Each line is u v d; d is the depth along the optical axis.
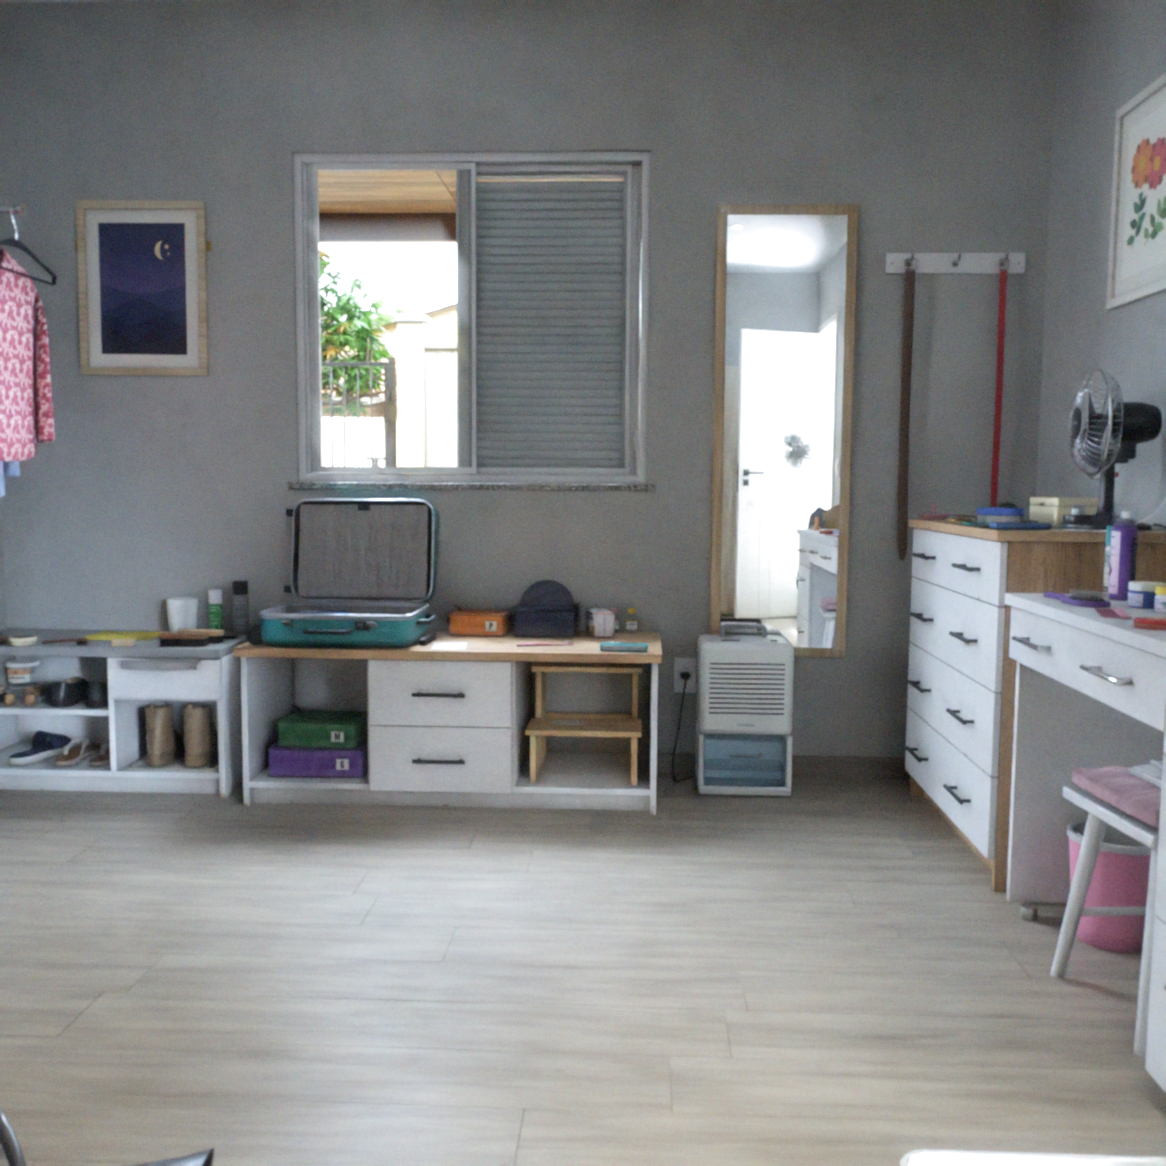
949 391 3.704
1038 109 3.607
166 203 3.745
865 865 2.962
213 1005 2.149
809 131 3.646
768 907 2.664
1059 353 3.528
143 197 3.767
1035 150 3.619
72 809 3.408
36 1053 1.965
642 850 3.071
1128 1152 1.697
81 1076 1.890
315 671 3.877
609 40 3.648
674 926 2.546
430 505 3.720
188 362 3.802
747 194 3.674
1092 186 3.283
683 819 3.354
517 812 3.412
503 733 3.376
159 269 3.776
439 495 3.816
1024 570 2.696
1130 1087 1.880
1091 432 2.683
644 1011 2.137
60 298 3.812
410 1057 1.960
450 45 3.673
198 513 3.861
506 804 3.458
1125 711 1.967
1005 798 2.751
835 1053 1.986
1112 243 3.089
